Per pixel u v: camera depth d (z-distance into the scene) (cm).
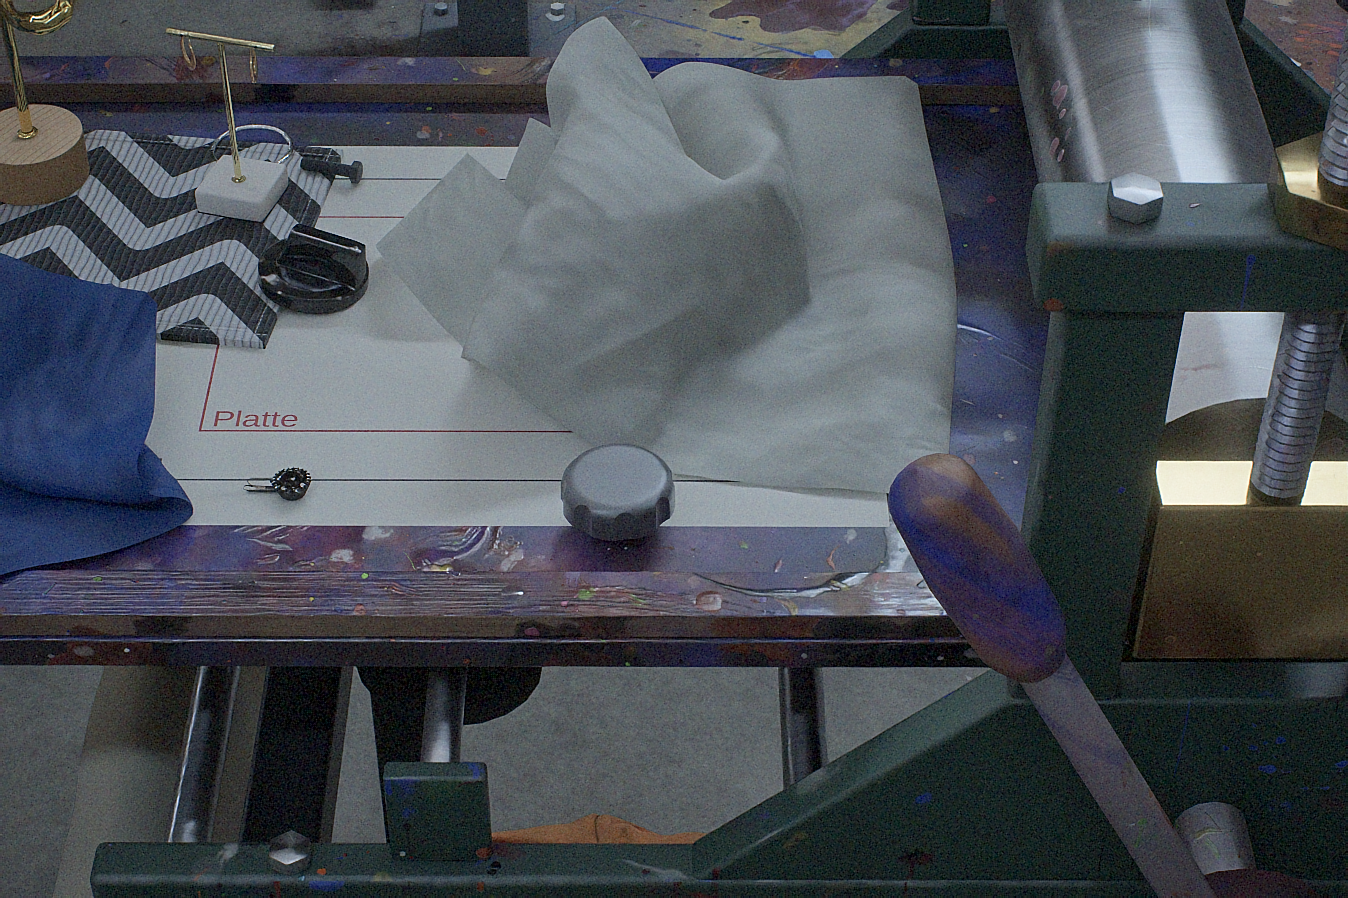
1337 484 85.2
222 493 101.4
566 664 96.0
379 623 94.8
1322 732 92.1
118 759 118.9
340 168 117.2
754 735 206.0
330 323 109.8
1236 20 125.8
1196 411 87.5
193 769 104.7
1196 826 94.1
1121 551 85.8
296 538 99.4
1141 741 92.4
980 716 91.6
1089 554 85.9
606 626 94.9
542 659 95.8
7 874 194.5
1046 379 82.1
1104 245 76.4
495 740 205.5
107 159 118.6
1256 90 128.6
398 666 96.1
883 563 98.5
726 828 98.2
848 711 208.1
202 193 114.4
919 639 95.4
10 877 194.3
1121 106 102.0
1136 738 92.2
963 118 122.4
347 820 198.9
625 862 98.5
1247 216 77.2
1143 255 76.6
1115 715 91.4
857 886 98.0
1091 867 97.2
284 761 111.5
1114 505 84.4
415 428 104.5
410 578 96.0
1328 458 89.0
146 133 121.0
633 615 94.6
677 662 95.9
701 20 290.5
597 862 98.5
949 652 95.6
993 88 122.6
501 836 173.7
